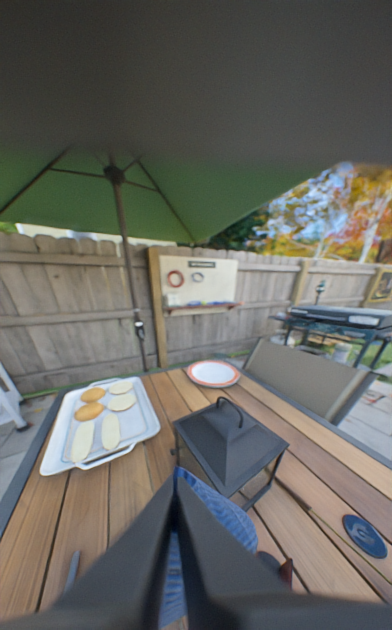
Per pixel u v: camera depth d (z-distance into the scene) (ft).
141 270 5.111
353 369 1.853
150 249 4.720
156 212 4.870
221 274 6.032
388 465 1.344
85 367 5.519
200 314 6.580
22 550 0.930
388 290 11.650
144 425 1.760
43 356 5.010
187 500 0.198
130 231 5.451
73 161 3.278
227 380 2.501
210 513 0.176
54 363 5.210
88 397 2.136
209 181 3.388
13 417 3.679
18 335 4.561
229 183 3.309
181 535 0.184
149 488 1.212
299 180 2.914
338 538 0.958
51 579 0.836
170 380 2.645
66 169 3.419
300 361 2.338
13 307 4.283
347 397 1.832
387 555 0.895
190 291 5.827
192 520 0.167
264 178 3.028
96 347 5.520
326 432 1.657
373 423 4.007
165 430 1.707
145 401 2.117
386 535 0.968
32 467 1.373
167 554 0.179
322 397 2.025
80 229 5.142
